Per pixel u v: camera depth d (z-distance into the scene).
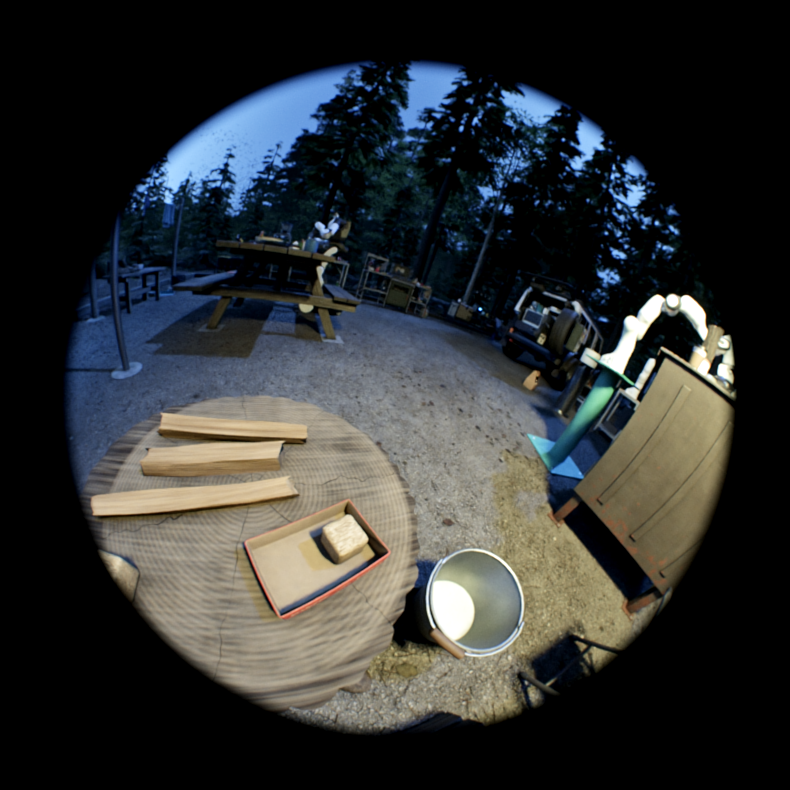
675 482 0.390
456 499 0.856
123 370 0.665
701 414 0.325
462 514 0.793
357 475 0.254
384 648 0.104
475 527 0.749
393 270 5.188
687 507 0.320
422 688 0.246
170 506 0.116
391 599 0.141
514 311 4.370
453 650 0.233
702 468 0.296
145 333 1.048
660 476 0.452
